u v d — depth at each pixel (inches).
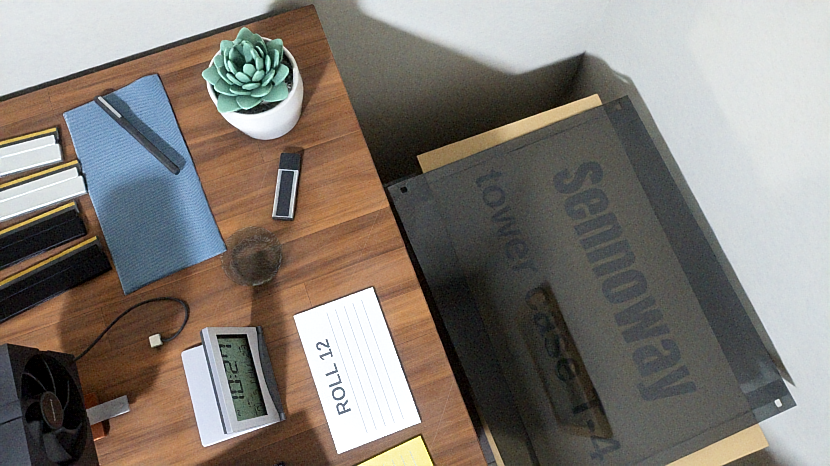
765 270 31.50
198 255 23.78
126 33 25.40
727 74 29.19
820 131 25.02
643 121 37.98
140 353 22.94
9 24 22.88
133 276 23.58
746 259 32.72
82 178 24.41
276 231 24.14
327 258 23.88
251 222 24.23
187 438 22.19
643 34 34.76
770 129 27.71
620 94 39.56
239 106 22.45
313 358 22.84
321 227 24.20
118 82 25.72
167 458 22.02
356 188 24.61
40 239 23.74
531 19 35.78
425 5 30.90
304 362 22.89
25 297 23.18
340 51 31.96
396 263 23.85
